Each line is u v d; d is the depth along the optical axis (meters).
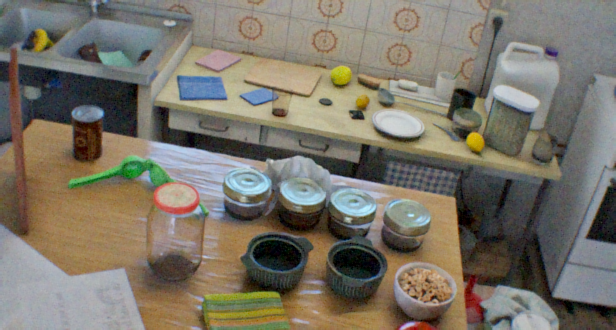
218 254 1.447
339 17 2.752
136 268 1.372
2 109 2.832
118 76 2.366
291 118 2.452
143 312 1.274
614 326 2.733
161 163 1.699
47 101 3.116
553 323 1.765
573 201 2.701
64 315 1.231
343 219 1.506
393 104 2.660
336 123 2.468
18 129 1.266
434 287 1.342
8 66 2.446
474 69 2.804
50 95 3.097
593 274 2.655
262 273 1.346
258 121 2.425
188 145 3.158
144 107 2.440
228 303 1.300
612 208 2.830
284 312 1.312
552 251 2.840
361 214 1.505
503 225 3.174
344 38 2.795
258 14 2.786
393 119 2.530
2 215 1.440
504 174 2.457
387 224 1.519
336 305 1.369
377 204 1.684
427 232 1.616
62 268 1.336
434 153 2.406
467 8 2.666
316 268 1.455
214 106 2.447
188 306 1.307
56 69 2.380
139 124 2.482
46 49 2.614
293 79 2.687
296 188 1.556
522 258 3.157
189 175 1.674
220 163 1.737
